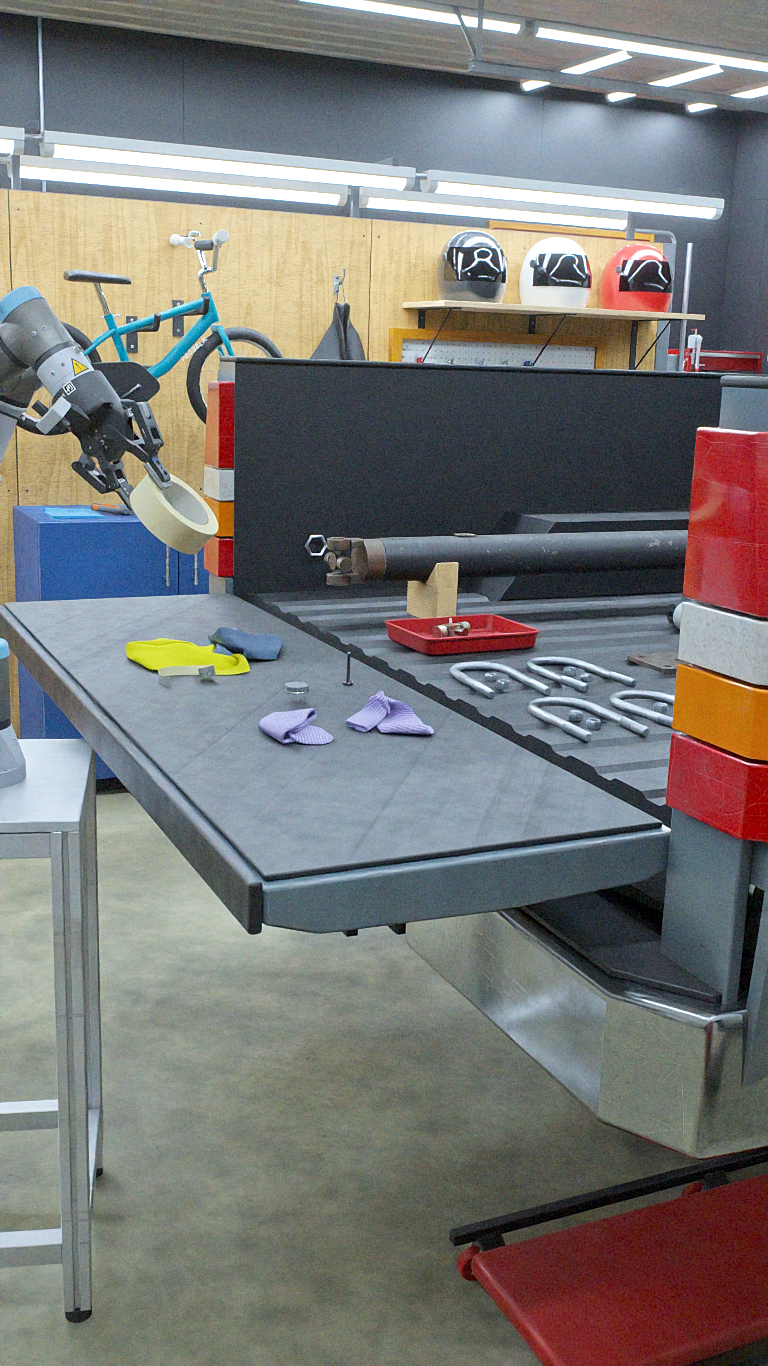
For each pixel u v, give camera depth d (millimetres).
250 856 1430
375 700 1961
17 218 4301
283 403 2978
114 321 4230
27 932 3361
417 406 3115
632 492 3419
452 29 7496
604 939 1630
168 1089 2668
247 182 4854
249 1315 2048
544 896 1517
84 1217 1978
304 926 1395
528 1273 2014
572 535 2872
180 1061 2775
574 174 9098
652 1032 1518
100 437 1698
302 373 2981
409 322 4945
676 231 9533
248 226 4616
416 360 4960
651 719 2033
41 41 7506
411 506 3168
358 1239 2233
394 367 3069
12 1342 1975
